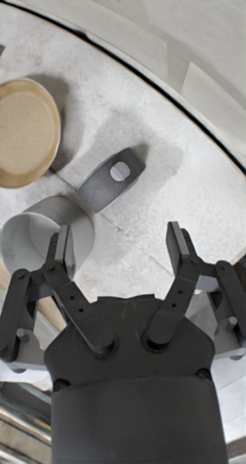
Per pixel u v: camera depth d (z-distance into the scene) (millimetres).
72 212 296
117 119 275
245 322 115
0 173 314
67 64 256
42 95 265
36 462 1209
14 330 112
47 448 1408
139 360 104
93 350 105
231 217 292
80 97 270
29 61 259
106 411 65
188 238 174
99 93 266
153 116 266
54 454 61
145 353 106
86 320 113
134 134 278
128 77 249
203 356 104
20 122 289
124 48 198
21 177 310
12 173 315
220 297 152
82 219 305
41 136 292
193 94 184
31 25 236
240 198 282
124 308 126
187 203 297
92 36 238
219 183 280
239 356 117
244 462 376
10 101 279
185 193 293
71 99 273
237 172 271
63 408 73
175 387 72
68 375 97
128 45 174
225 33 53
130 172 240
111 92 261
